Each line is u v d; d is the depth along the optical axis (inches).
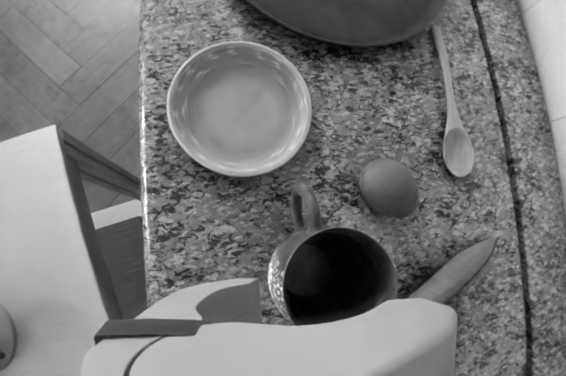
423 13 17.00
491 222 16.25
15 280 14.16
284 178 14.57
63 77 47.28
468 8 17.91
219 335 3.47
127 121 48.28
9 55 46.03
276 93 14.68
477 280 15.69
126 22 50.11
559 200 17.36
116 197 46.67
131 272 36.73
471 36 17.62
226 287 5.37
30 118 45.65
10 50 46.14
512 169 17.12
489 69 18.02
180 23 14.63
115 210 40.99
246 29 15.16
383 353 2.96
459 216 15.93
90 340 14.47
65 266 14.70
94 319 14.64
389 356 2.91
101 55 48.75
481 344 15.31
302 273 14.05
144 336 3.44
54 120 46.30
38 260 14.49
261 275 13.86
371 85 15.96
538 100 18.01
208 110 13.98
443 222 15.72
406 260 15.12
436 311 4.43
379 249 10.16
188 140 13.39
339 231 10.34
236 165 13.83
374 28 16.25
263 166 13.75
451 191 16.02
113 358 2.95
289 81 14.57
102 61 48.67
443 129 16.39
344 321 3.73
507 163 17.09
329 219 14.71
